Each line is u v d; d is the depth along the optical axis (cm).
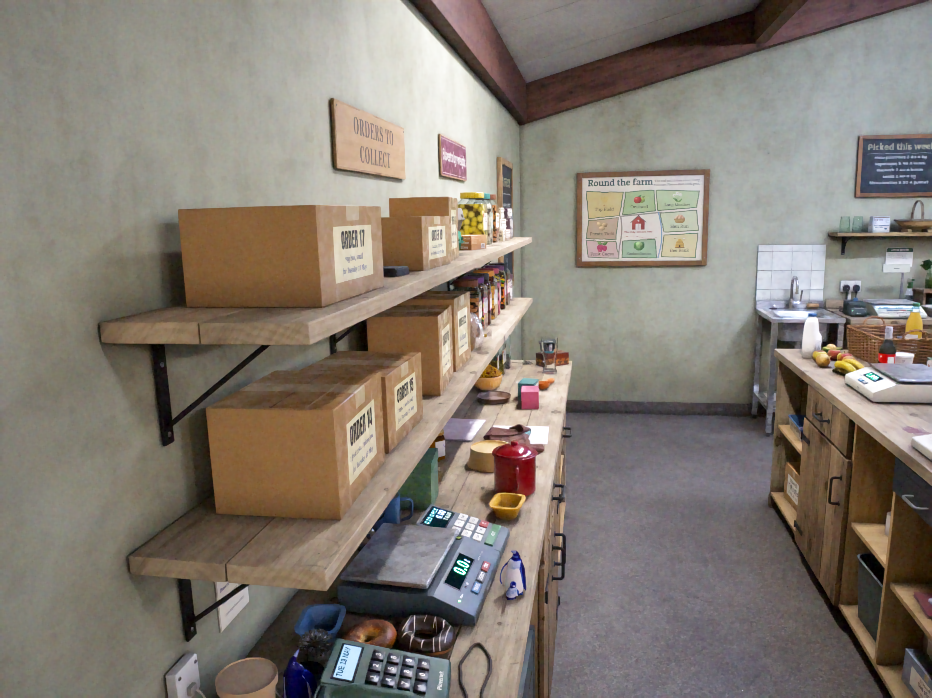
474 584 144.5
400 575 140.7
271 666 111.4
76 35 84.8
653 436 539.0
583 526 387.4
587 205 575.8
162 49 102.2
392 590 138.9
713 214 561.6
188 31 108.6
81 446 87.1
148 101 99.3
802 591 313.9
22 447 77.8
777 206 551.8
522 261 596.0
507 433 252.6
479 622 138.4
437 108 280.3
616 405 604.1
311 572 90.5
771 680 254.5
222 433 105.7
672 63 534.7
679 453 499.7
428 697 111.3
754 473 457.6
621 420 582.6
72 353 85.4
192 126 110.4
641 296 583.9
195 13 110.4
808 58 527.6
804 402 389.5
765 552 351.3
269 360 138.3
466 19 301.4
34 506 79.5
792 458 396.5
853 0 504.2
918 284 543.7
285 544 98.1
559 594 318.4
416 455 136.0
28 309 78.4
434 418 157.8
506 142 493.9
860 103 527.0
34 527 79.5
